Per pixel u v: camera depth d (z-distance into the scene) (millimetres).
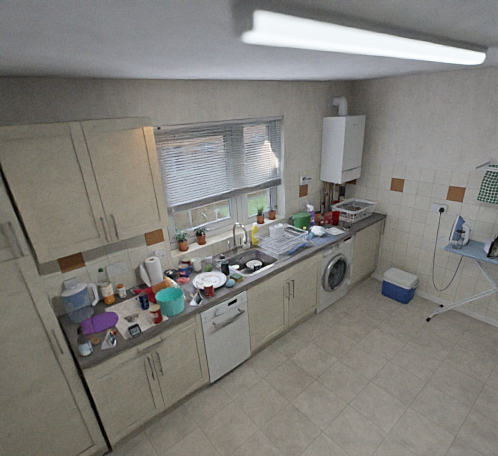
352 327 3252
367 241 3683
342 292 3713
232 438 2223
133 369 2016
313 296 3235
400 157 3390
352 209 3661
